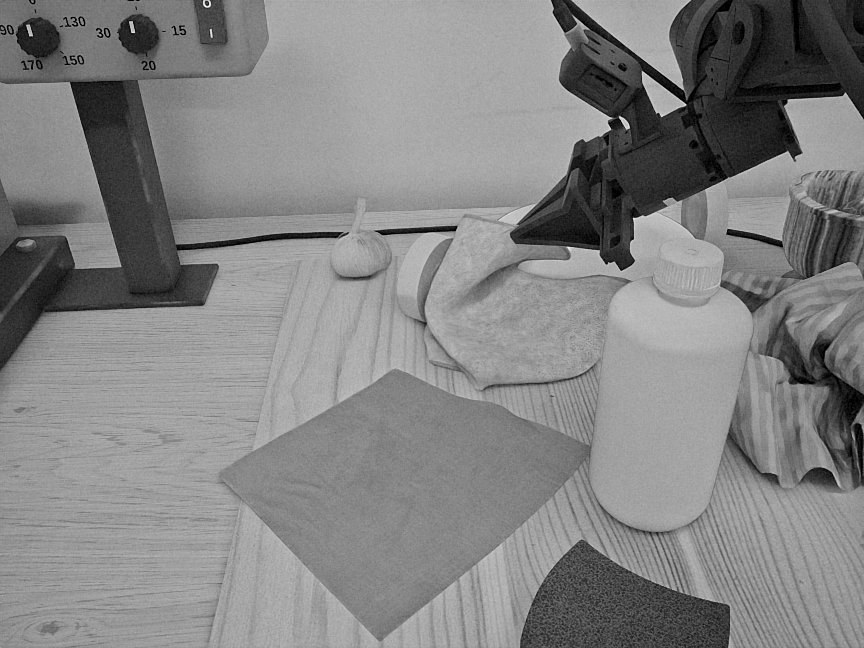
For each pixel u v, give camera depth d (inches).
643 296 15.25
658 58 30.84
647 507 16.49
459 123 31.94
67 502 18.84
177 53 21.21
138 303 26.27
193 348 24.31
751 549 17.03
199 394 22.33
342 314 25.55
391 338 24.30
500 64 30.68
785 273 26.62
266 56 30.10
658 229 27.26
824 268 23.53
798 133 32.86
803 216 23.54
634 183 19.97
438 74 30.79
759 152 18.80
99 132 23.52
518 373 21.63
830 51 8.00
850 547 17.02
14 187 32.59
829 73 16.46
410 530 17.63
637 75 19.08
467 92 31.24
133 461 20.02
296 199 33.48
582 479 18.94
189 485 19.25
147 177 24.63
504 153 32.75
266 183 33.00
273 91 30.86
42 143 31.60
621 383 15.38
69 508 18.68
